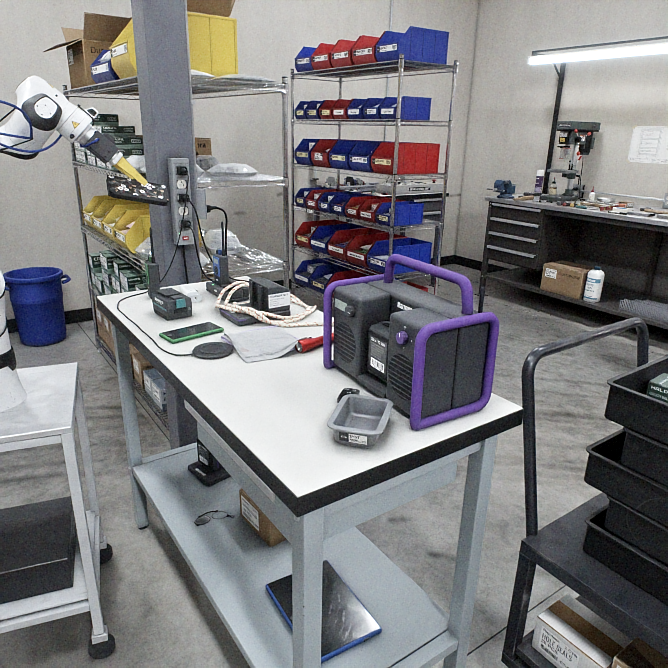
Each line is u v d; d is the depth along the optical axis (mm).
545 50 4608
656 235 4470
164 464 2013
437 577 1905
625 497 1181
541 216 4553
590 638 1319
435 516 2208
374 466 934
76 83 2946
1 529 1612
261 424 1054
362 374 1223
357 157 3577
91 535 1744
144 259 2605
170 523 1714
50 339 3803
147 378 2832
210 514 1759
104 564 1927
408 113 3281
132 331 1515
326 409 1117
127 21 2754
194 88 2704
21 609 1472
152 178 1992
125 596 1798
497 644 1660
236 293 1777
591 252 4981
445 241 6297
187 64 1894
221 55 2354
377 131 5333
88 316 4300
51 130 1461
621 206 4274
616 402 1159
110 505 2226
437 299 1157
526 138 5414
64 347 3786
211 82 2262
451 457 1119
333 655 1286
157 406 2762
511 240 4836
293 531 958
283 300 1628
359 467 927
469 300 1058
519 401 3174
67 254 4090
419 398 1016
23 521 1647
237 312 1606
